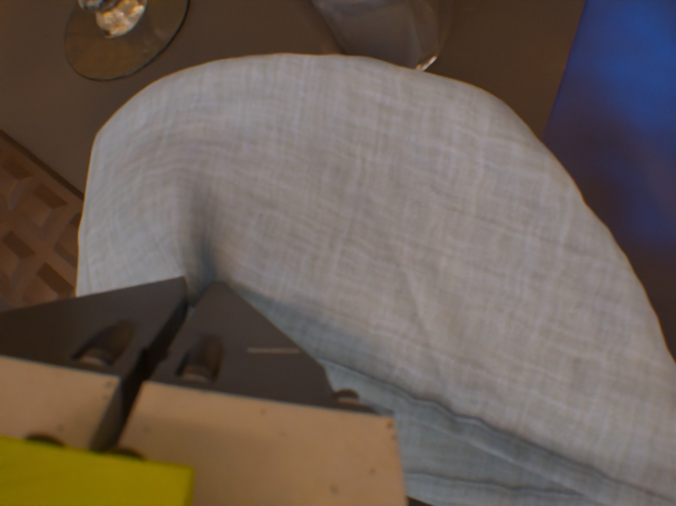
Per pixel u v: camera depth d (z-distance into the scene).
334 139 0.154
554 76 0.178
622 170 0.169
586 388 0.138
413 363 0.152
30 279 0.206
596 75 0.179
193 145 0.154
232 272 0.150
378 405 0.165
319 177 0.152
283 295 0.150
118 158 0.170
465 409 0.146
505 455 0.141
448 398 0.148
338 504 0.064
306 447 0.071
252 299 0.150
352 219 0.153
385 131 0.154
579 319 0.141
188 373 0.082
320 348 0.154
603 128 0.174
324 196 0.151
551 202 0.142
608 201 0.168
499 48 0.185
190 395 0.073
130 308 0.104
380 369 0.153
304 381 0.088
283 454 0.069
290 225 0.149
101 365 0.077
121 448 0.054
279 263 0.150
